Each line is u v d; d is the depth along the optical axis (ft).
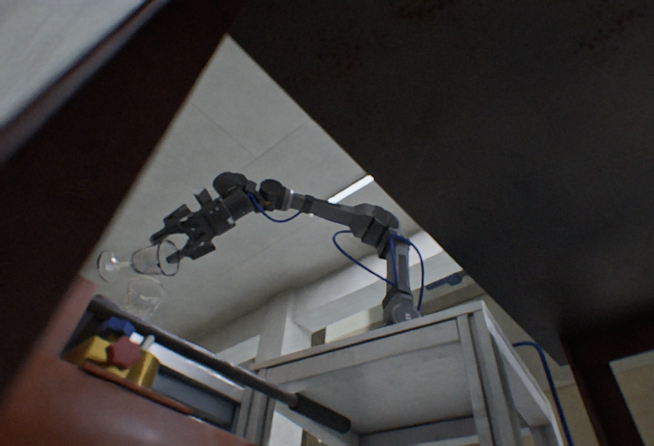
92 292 1.555
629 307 1.859
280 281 11.825
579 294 1.820
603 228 1.560
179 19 0.813
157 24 0.753
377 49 1.170
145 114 0.629
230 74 7.814
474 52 1.160
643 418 10.046
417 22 1.117
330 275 11.359
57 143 0.499
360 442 3.074
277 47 1.183
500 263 1.720
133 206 10.223
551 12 1.081
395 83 1.233
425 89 1.240
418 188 1.488
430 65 1.192
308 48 1.180
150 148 0.605
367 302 10.616
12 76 1.491
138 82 0.649
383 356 2.140
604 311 1.888
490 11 1.088
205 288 12.250
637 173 1.391
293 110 8.233
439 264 9.509
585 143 1.328
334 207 3.497
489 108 1.268
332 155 8.885
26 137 0.446
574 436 10.728
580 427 10.757
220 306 12.810
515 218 1.554
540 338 2.059
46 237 0.440
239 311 12.926
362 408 2.811
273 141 8.739
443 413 2.788
